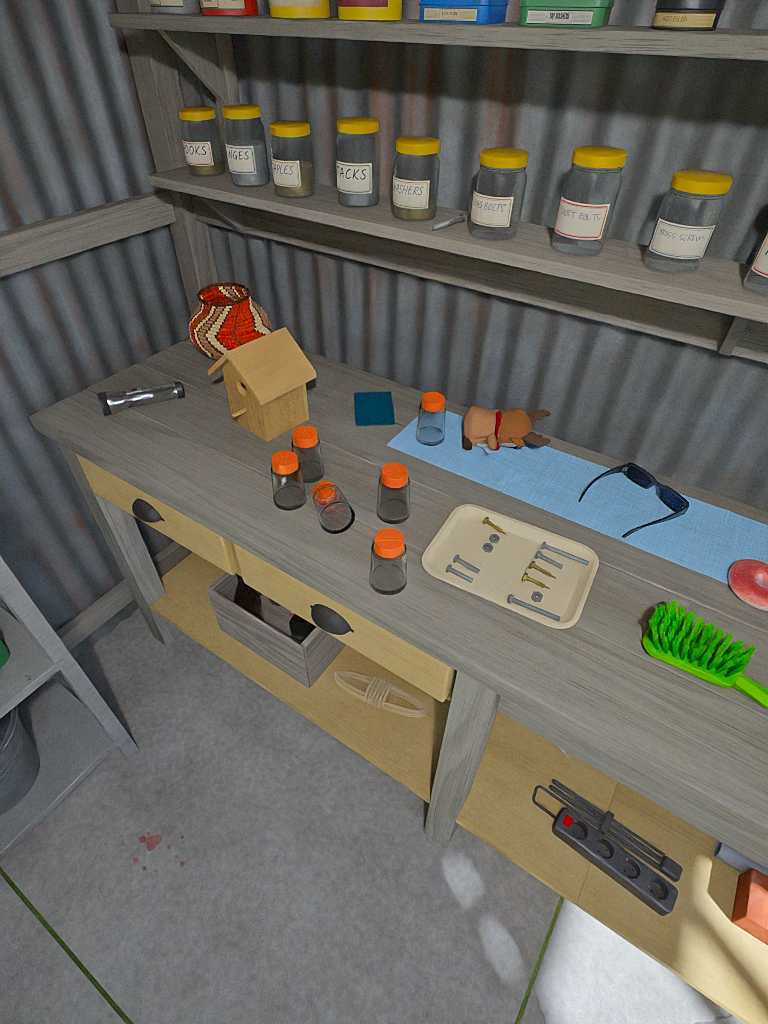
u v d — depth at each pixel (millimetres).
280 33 849
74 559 1605
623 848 1207
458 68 924
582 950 1249
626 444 1153
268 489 1043
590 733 710
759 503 1052
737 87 743
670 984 1207
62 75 1106
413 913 1298
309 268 1356
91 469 1242
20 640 1237
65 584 1624
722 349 886
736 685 731
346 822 1439
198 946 1250
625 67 796
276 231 1284
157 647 1820
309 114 1110
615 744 694
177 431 1180
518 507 1011
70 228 1198
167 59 1194
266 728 1622
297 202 1038
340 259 1279
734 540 950
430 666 886
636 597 861
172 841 1405
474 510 986
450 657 797
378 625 864
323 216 996
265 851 1390
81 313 1329
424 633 810
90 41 1123
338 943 1256
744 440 1001
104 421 1205
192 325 1329
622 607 847
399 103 1005
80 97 1159
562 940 1262
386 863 1372
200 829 1425
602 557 922
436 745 1370
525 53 854
